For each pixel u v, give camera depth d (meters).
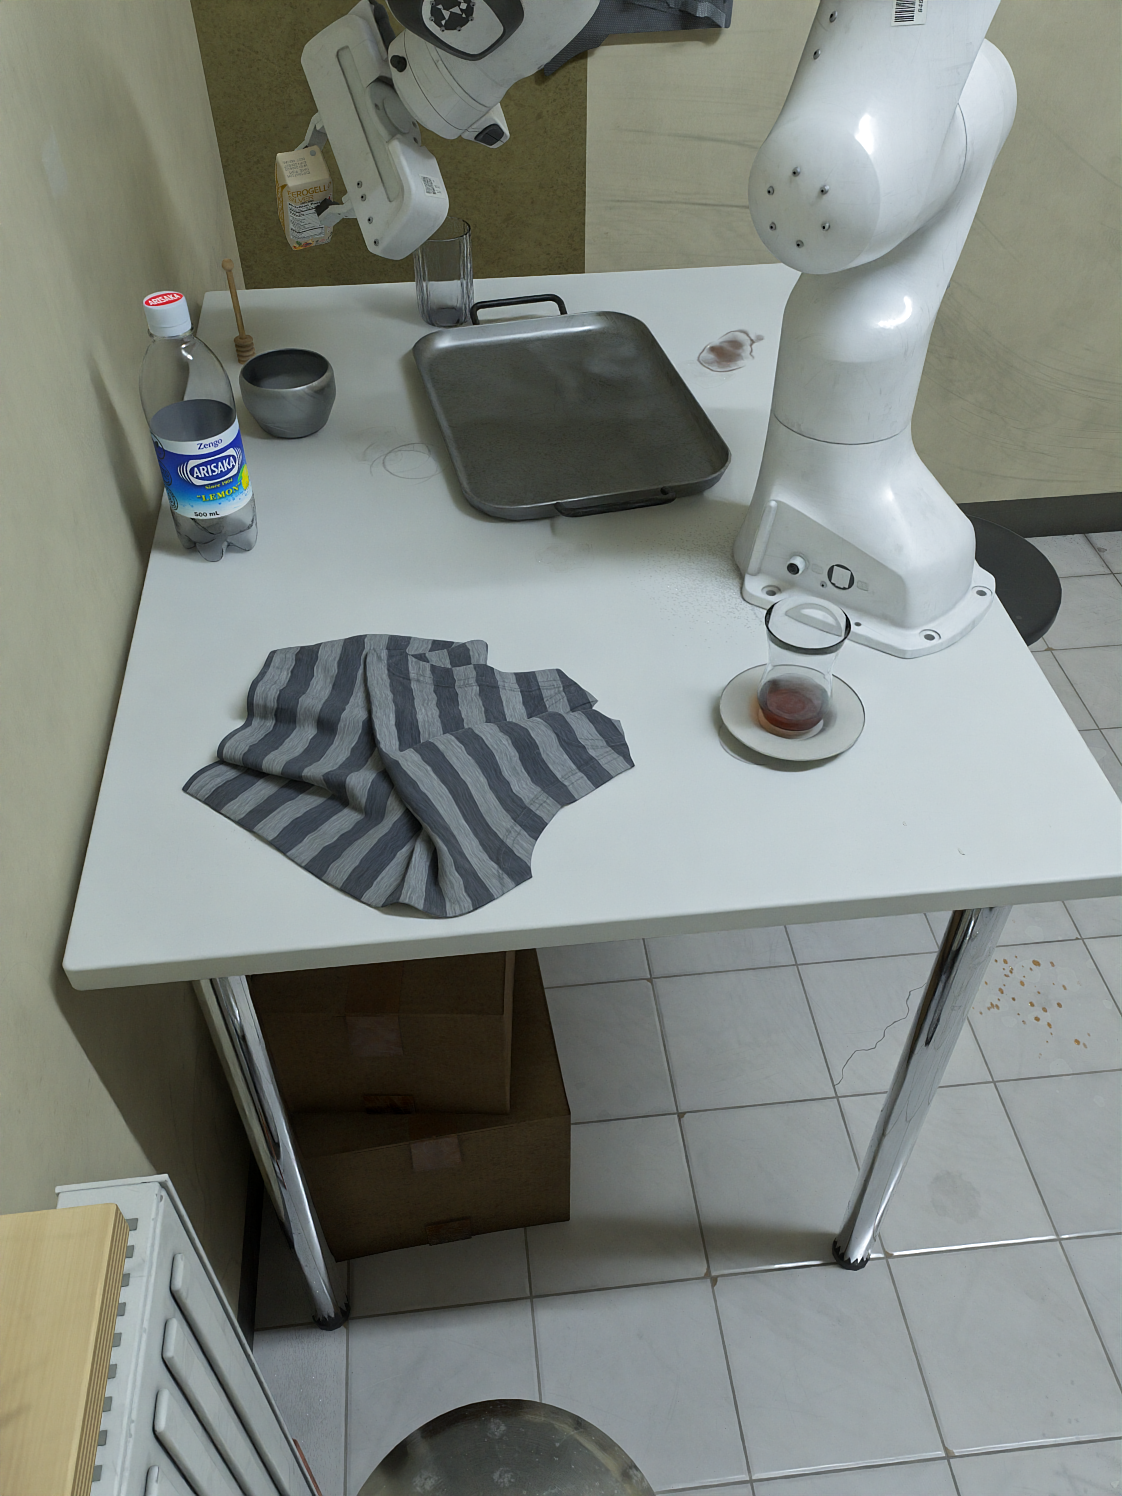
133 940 0.783
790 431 0.956
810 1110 1.511
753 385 1.294
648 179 1.825
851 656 0.980
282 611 1.023
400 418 1.248
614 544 1.090
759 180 0.783
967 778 0.883
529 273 1.903
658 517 1.120
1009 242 1.955
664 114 1.765
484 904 0.800
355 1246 1.363
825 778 0.883
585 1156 1.469
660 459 1.185
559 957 1.675
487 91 1.022
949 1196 1.433
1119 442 2.244
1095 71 1.792
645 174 1.819
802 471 0.967
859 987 1.639
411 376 1.310
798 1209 1.422
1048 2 1.722
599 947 1.686
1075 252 1.980
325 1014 1.121
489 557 1.077
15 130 0.859
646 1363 1.304
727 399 1.273
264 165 1.754
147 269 1.224
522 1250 1.389
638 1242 1.395
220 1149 1.231
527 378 1.300
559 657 0.980
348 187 1.097
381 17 1.069
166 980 0.786
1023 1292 1.356
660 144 1.792
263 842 0.842
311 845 0.836
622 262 1.907
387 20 1.071
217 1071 1.244
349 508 1.132
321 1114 1.245
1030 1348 1.315
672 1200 1.430
